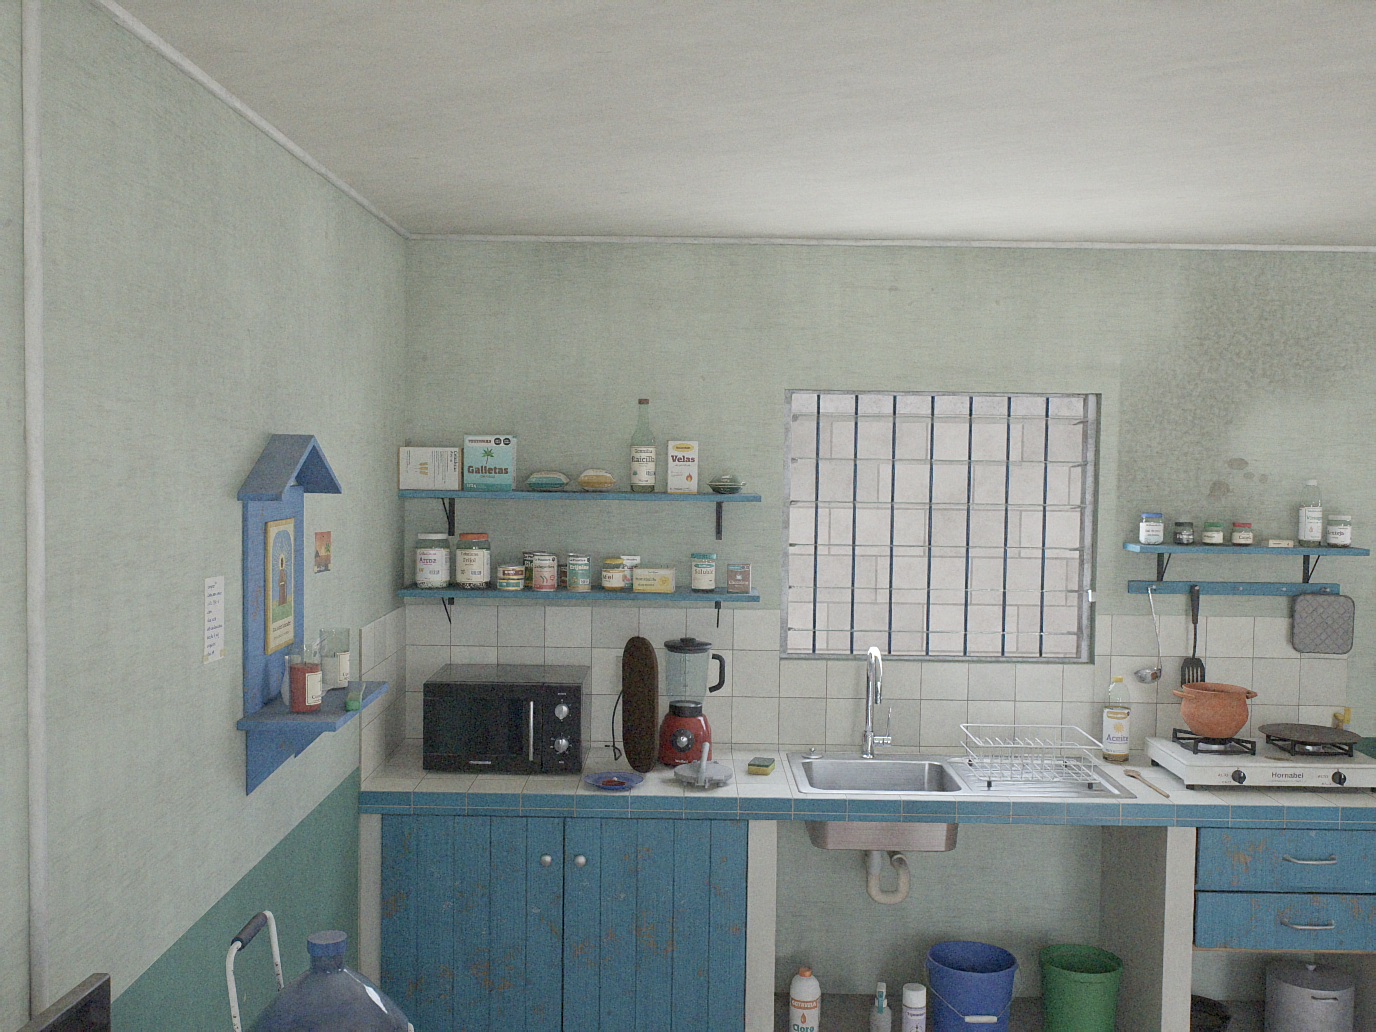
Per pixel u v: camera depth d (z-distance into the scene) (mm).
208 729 2559
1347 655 4305
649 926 3766
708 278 4275
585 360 4290
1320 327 4265
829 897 4365
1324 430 4280
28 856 1859
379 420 3946
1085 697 4319
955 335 4276
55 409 1920
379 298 3923
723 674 4113
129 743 2194
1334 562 4299
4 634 1785
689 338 4284
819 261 4269
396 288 4150
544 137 2919
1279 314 4264
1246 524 4185
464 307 4286
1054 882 4356
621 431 4300
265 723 2717
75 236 1975
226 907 2674
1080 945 4093
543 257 4276
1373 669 4314
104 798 2102
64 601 1957
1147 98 2533
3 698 1785
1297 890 3764
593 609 4320
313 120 2795
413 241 4278
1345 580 4302
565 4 2043
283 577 2954
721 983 3771
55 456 1922
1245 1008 4304
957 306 4272
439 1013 3783
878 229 4060
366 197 3654
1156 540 4182
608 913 3765
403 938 3773
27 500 1836
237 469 2703
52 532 1916
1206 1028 4060
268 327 2889
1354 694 4319
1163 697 4317
